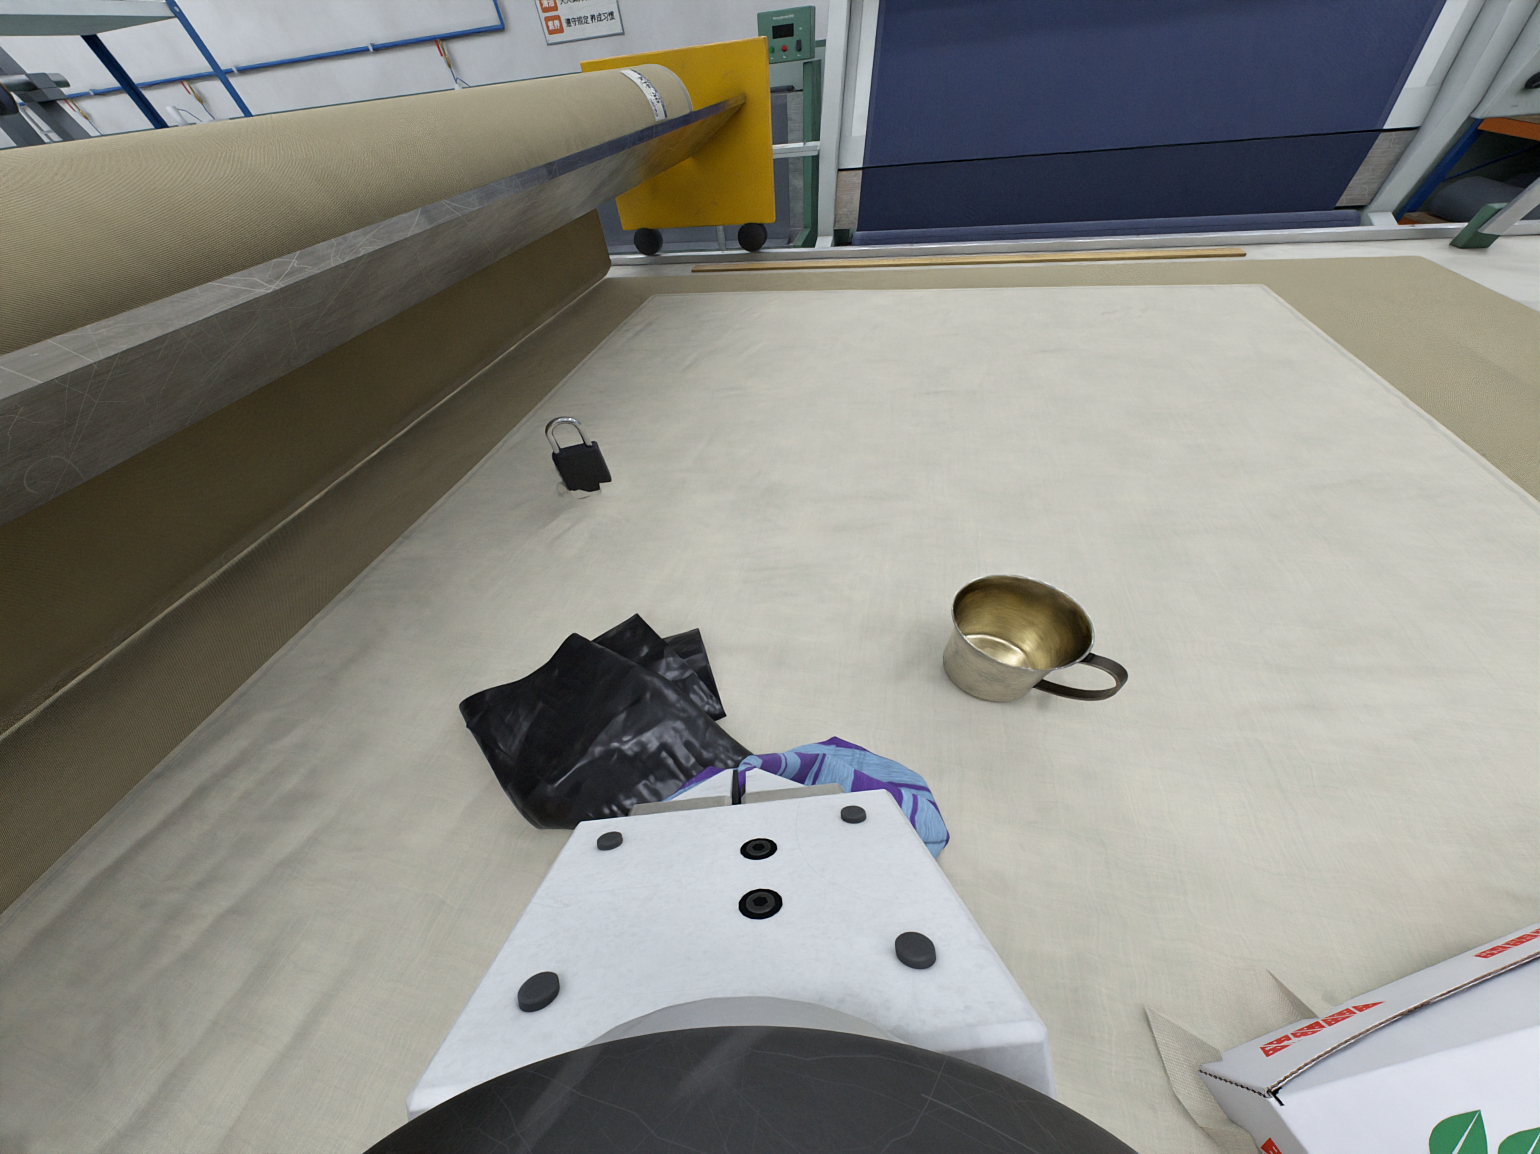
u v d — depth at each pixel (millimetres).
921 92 1683
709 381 705
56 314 231
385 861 301
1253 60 1474
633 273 1117
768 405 643
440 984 257
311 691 394
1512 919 237
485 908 279
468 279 724
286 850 311
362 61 3365
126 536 424
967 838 281
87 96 3943
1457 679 318
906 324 780
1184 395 571
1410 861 256
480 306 752
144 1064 246
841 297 886
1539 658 323
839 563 438
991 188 1770
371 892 290
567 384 741
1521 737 291
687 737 307
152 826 329
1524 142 2562
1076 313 751
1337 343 620
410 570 483
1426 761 287
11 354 181
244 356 292
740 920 89
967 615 345
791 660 372
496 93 492
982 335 728
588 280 1008
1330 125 1498
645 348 808
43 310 227
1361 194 1574
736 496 517
